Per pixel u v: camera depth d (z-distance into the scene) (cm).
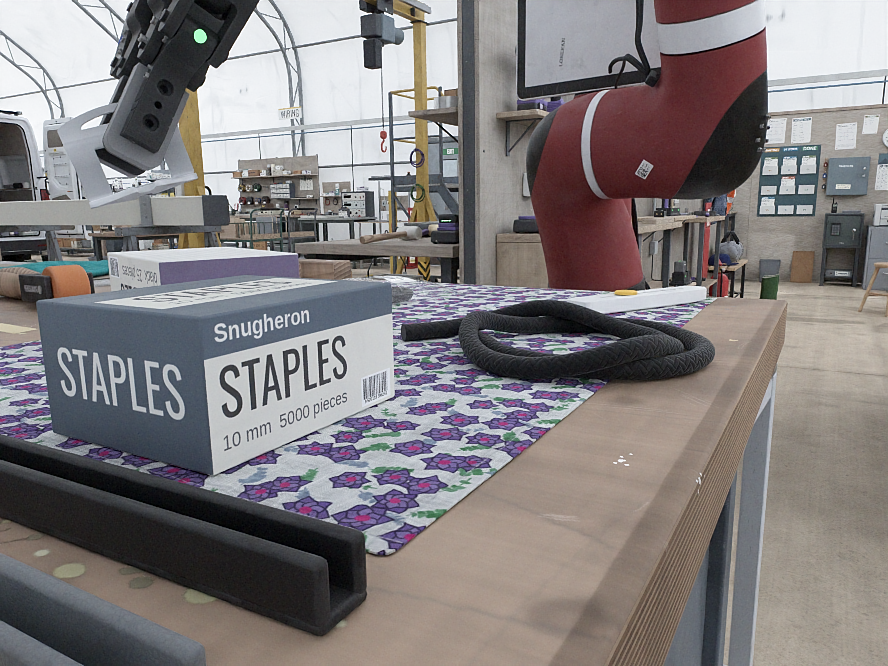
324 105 1220.4
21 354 43.2
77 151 27.0
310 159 1209.7
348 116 1198.2
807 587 175.0
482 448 25.3
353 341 28.7
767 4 848.5
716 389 33.3
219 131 1363.2
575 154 82.3
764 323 51.3
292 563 14.3
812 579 178.6
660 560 17.8
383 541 18.3
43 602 13.4
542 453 25.0
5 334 51.3
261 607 15.1
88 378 25.3
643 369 34.4
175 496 18.0
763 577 179.9
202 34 25.9
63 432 26.9
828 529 205.8
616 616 15.1
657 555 17.8
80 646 12.9
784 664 145.9
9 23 1439.5
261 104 1294.7
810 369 403.0
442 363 39.1
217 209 311.6
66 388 26.2
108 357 24.4
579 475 22.9
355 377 29.1
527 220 226.9
